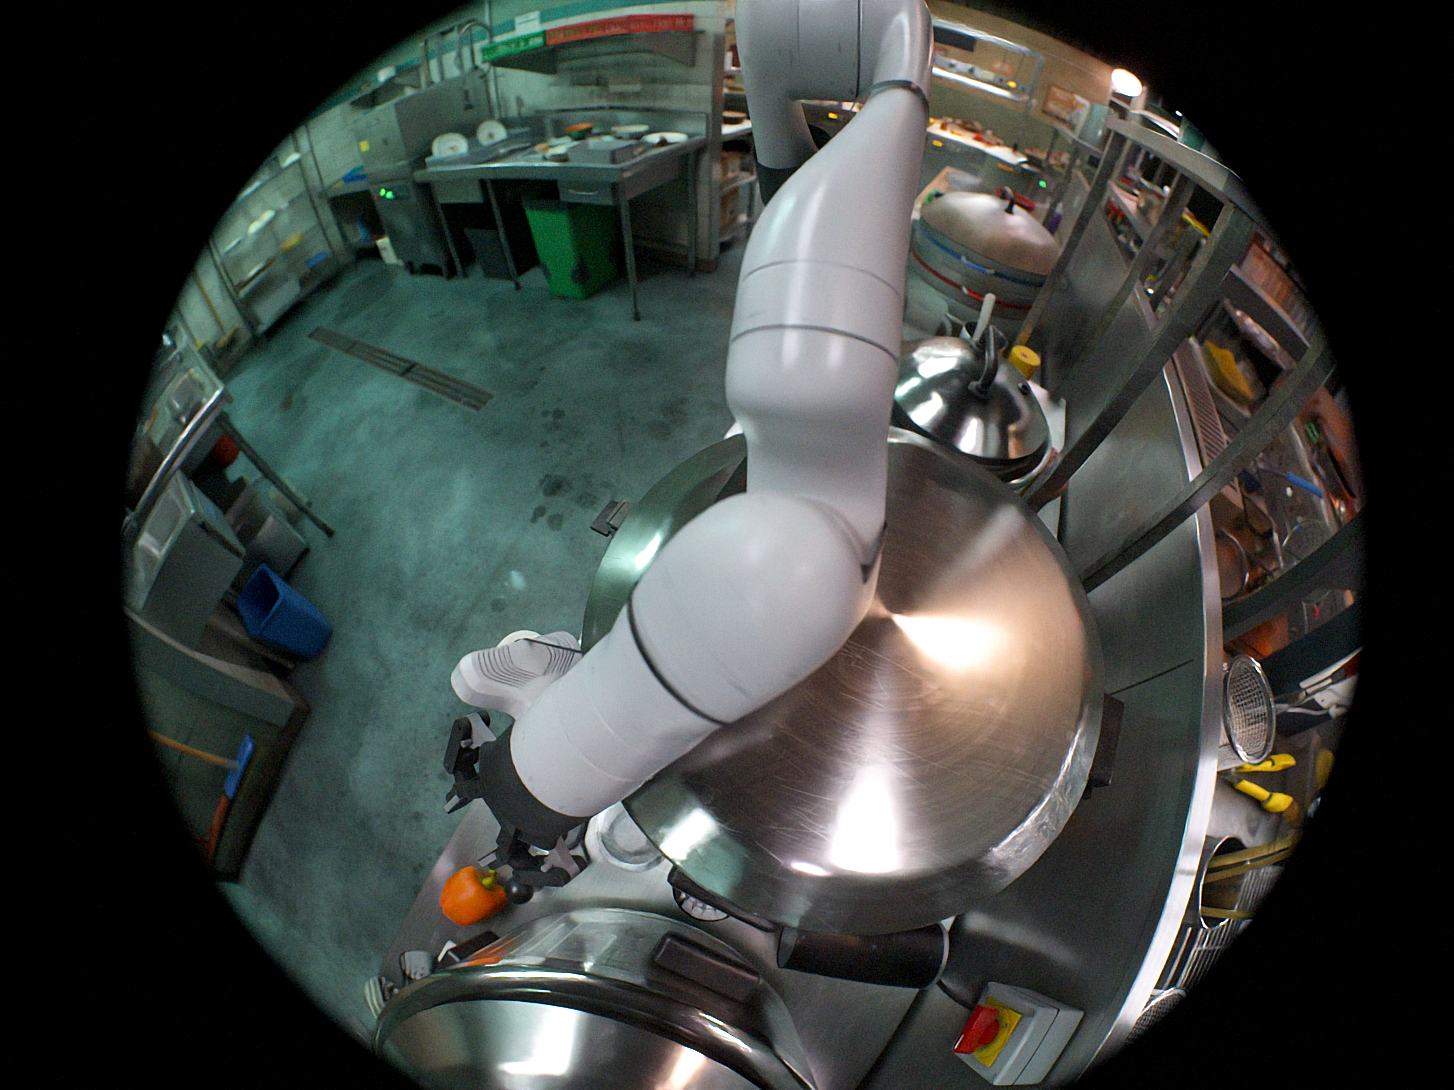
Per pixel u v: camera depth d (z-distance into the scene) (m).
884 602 0.329
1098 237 1.130
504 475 1.829
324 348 2.328
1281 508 1.440
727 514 0.153
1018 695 0.302
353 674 1.373
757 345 0.158
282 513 1.681
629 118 1.887
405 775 1.235
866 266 0.147
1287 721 0.457
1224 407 1.026
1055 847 0.439
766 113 0.197
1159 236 0.595
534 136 2.085
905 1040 0.412
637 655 0.177
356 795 1.170
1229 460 0.331
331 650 1.404
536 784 0.210
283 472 1.802
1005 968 0.370
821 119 2.893
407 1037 0.184
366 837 1.107
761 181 0.255
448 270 2.613
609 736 0.192
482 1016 0.215
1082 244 1.316
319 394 2.092
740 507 0.153
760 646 0.145
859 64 0.153
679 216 2.385
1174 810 0.292
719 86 1.646
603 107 1.872
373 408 2.021
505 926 0.488
